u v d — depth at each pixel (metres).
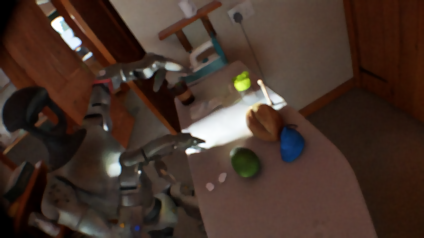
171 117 1.587
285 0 1.325
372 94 1.754
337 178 0.478
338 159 0.509
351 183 0.457
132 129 3.010
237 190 0.561
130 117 3.075
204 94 0.988
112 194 0.583
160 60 0.788
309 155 0.549
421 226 1.010
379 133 1.487
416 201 1.102
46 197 0.440
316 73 1.698
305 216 0.449
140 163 0.583
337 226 0.410
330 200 0.451
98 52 3.744
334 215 0.427
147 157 0.585
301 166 0.536
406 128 1.423
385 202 1.172
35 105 0.458
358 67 1.719
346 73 1.808
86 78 2.504
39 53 1.942
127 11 1.070
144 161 0.578
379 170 1.312
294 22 1.420
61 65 2.191
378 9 1.230
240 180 0.579
